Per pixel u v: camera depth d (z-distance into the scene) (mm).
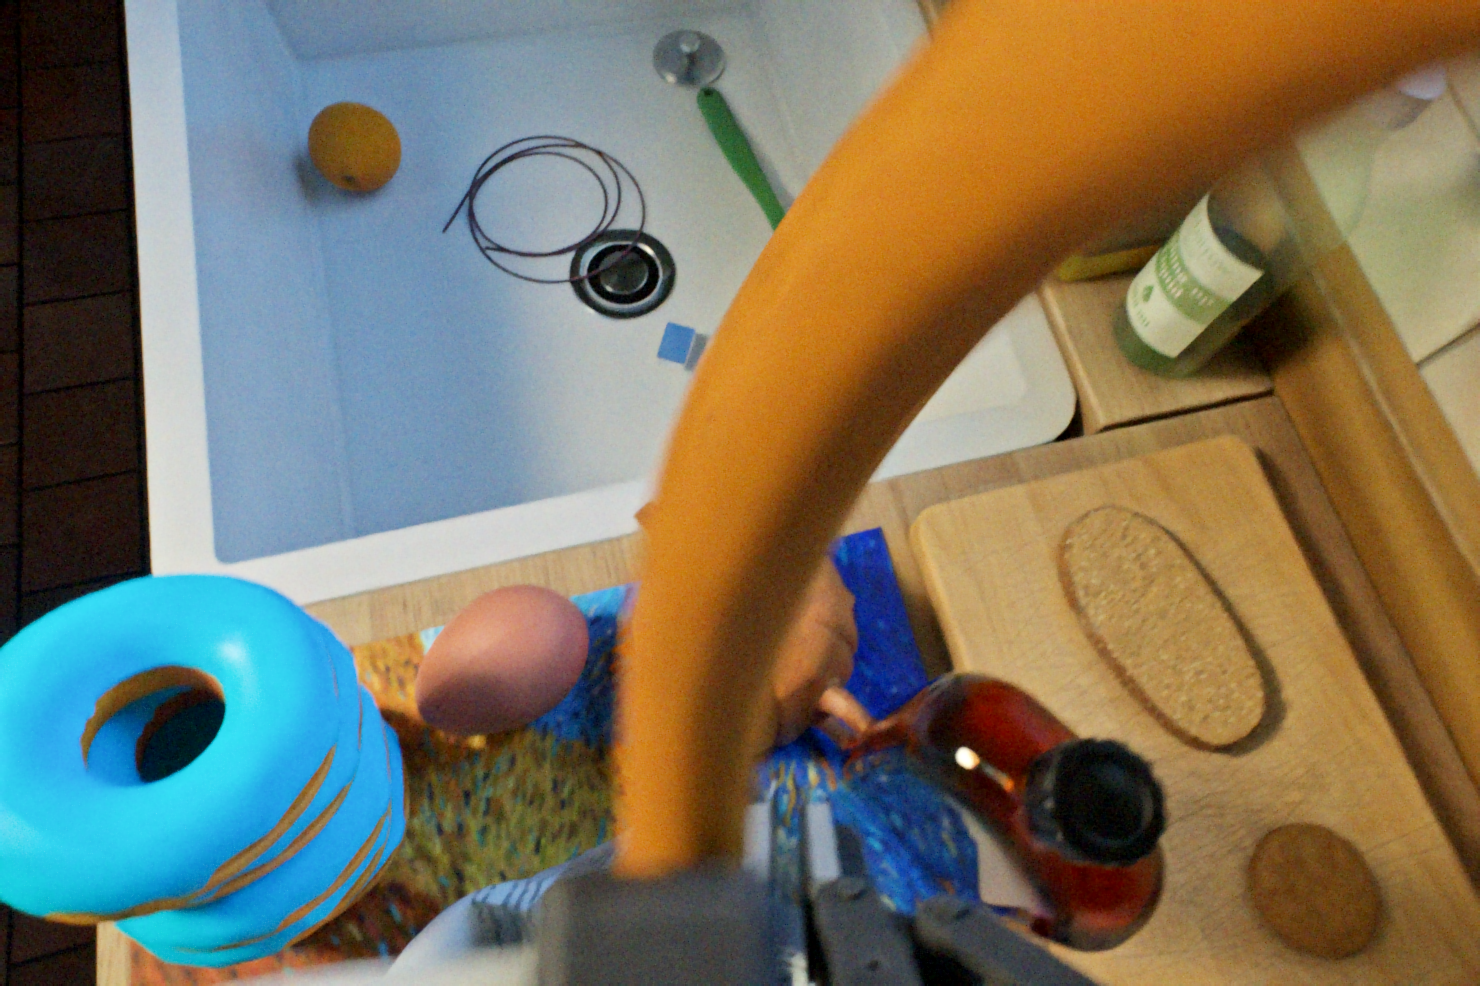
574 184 848
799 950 418
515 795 433
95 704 278
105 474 1390
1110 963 413
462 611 416
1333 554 519
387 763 351
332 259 798
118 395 1433
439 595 465
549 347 787
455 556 483
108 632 279
